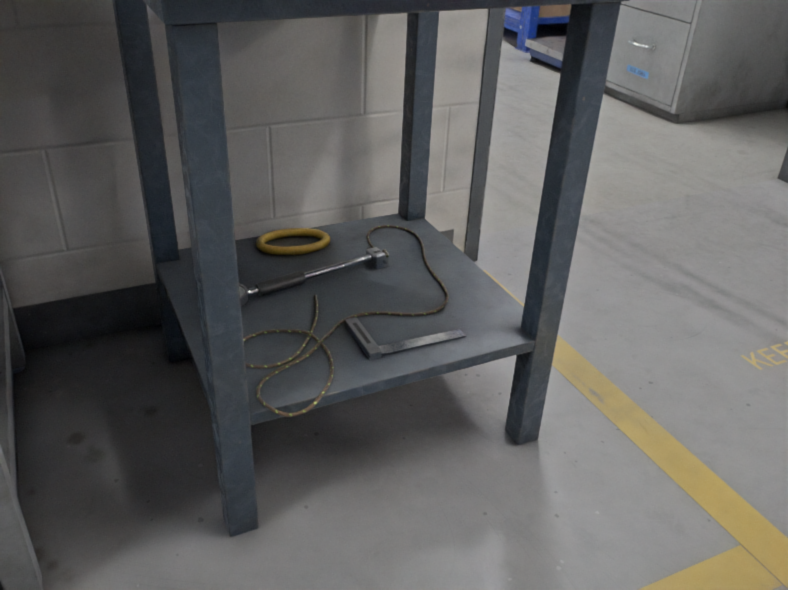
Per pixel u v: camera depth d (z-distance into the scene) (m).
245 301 1.201
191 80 0.736
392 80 1.495
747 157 2.538
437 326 1.179
